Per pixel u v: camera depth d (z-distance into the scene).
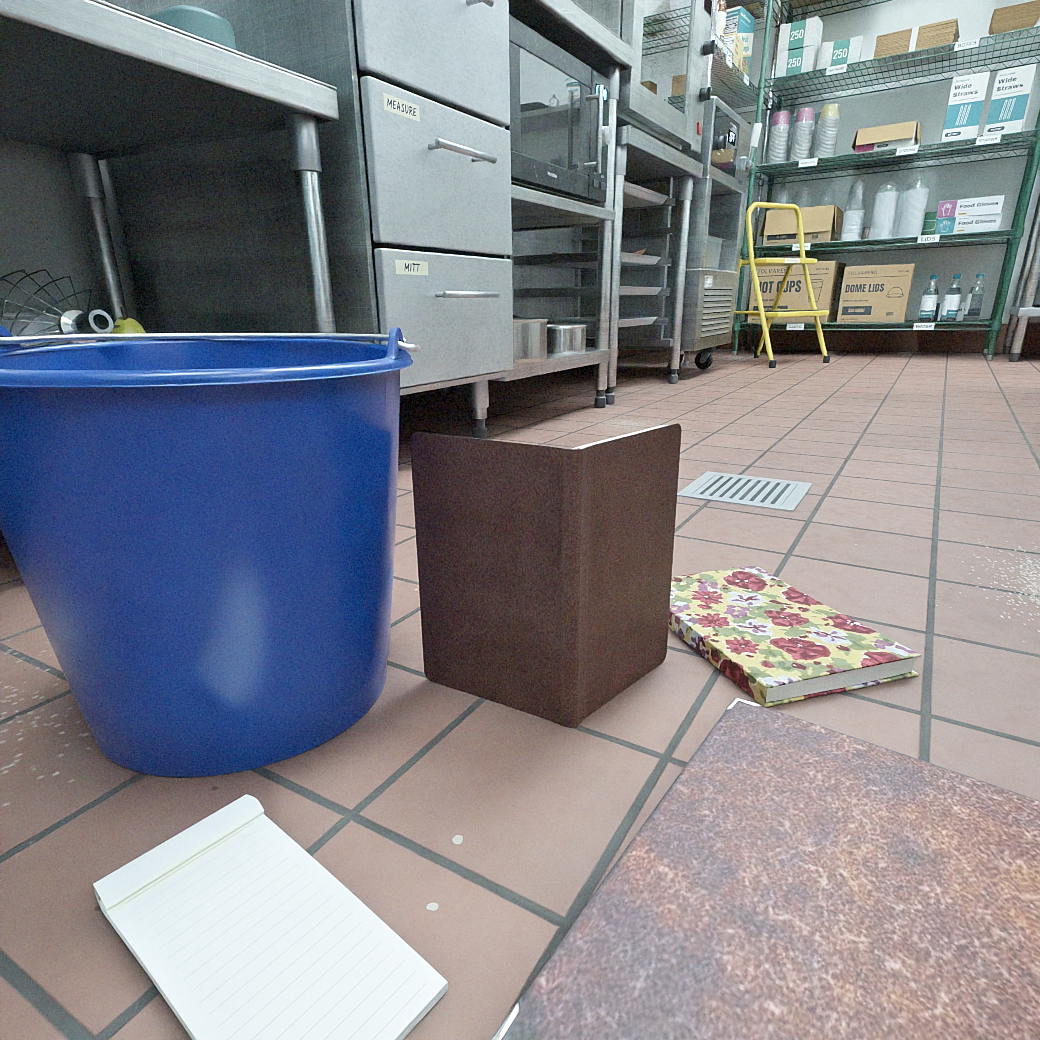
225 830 0.395
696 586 0.703
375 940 0.335
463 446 0.483
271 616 0.426
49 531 0.386
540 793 0.439
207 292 1.300
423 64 1.098
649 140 1.924
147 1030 0.305
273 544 0.409
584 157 1.656
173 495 0.375
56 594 0.409
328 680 0.473
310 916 0.347
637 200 2.213
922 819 0.394
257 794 0.443
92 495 0.371
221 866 0.376
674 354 2.519
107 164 1.368
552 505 0.459
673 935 0.322
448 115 1.167
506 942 0.340
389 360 0.442
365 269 1.089
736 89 3.508
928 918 0.333
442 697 0.546
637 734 0.497
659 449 0.515
